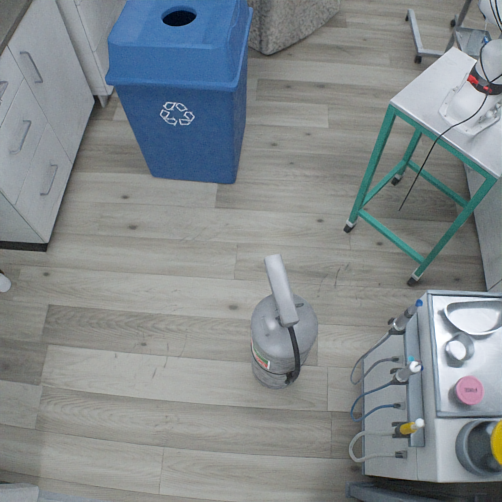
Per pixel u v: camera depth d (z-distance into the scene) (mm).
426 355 1023
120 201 2175
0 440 1651
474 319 1029
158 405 1735
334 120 2416
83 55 2125
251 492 1586
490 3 1047
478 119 1249
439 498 1563
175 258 2033
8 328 1872
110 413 1717
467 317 1032
